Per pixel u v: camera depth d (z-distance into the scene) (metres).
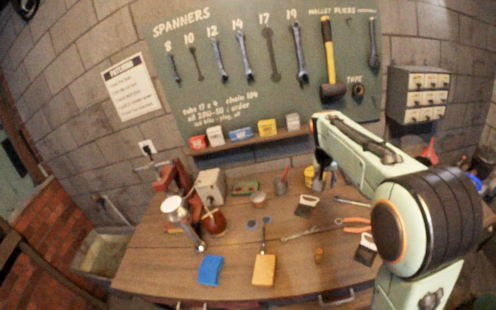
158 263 0.631
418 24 0.514
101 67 0.671
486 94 0.605
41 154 0.948
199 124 0.831
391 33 0.568
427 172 0.085
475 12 0.354
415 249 0.069
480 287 0.563
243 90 0.743
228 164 0.976
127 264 0.642
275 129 0.774
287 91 0.740
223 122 0.825
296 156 0.941
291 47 0.637
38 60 0.583
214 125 0.834
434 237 0.061
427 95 0.570
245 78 0.714
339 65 0.663
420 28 0.521
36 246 0.780
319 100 0.755
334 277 0.465
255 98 0.761
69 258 1.036
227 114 0.804
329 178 0.817
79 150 0.932
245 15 0.573
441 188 0.070
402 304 0.081
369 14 0.526
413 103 0.600
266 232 0.664
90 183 1.088
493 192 0.546
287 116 0.751
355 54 0.630
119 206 1.207
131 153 0.945
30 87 0.661
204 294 0.507
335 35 0.596
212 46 0.641
